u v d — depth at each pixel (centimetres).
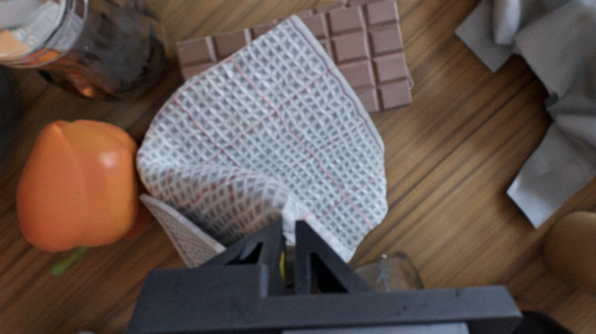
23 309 27.6
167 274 8.4
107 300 28.0
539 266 30.5
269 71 22.3
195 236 20.2
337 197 26.7
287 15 25.8
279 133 23.8
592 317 31.7
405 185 28.5
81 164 19.7
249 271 8.3
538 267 30.5
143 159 22.0
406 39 26.7
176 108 22.9
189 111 22.9
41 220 19.4
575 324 31.7
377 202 26.3
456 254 29.7
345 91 23.3
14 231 26.6
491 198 29.2
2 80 25.0
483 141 28.4
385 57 24.1
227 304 7.7
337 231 26.8
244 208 15.6
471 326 7.4
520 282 30.6
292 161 25.8
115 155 20.6
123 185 21.0
